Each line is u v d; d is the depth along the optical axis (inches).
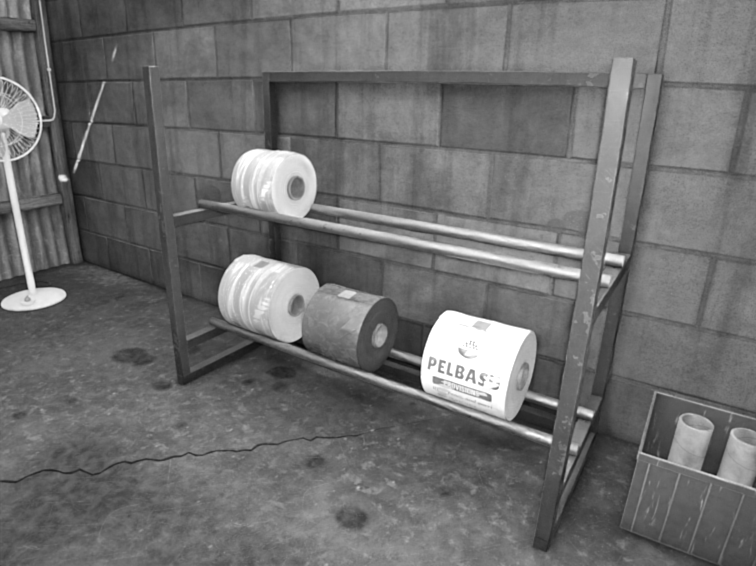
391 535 54.89
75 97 121.16
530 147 67.06
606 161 39.85
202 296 114.32
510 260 54.20
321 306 72.05
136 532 54.02
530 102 65.48
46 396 77.65
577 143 63.74
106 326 101.61
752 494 47.40
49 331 98.73
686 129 56.90
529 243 60.67
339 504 58.99
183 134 103.20
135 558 50.88
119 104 112.20
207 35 92.46
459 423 74.34
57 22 117.42
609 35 58.51
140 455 65.82
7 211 120.43
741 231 56.62
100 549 51.67
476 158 71.43
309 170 75.41
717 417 60.42
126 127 113.03
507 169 69.49
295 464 65.27
